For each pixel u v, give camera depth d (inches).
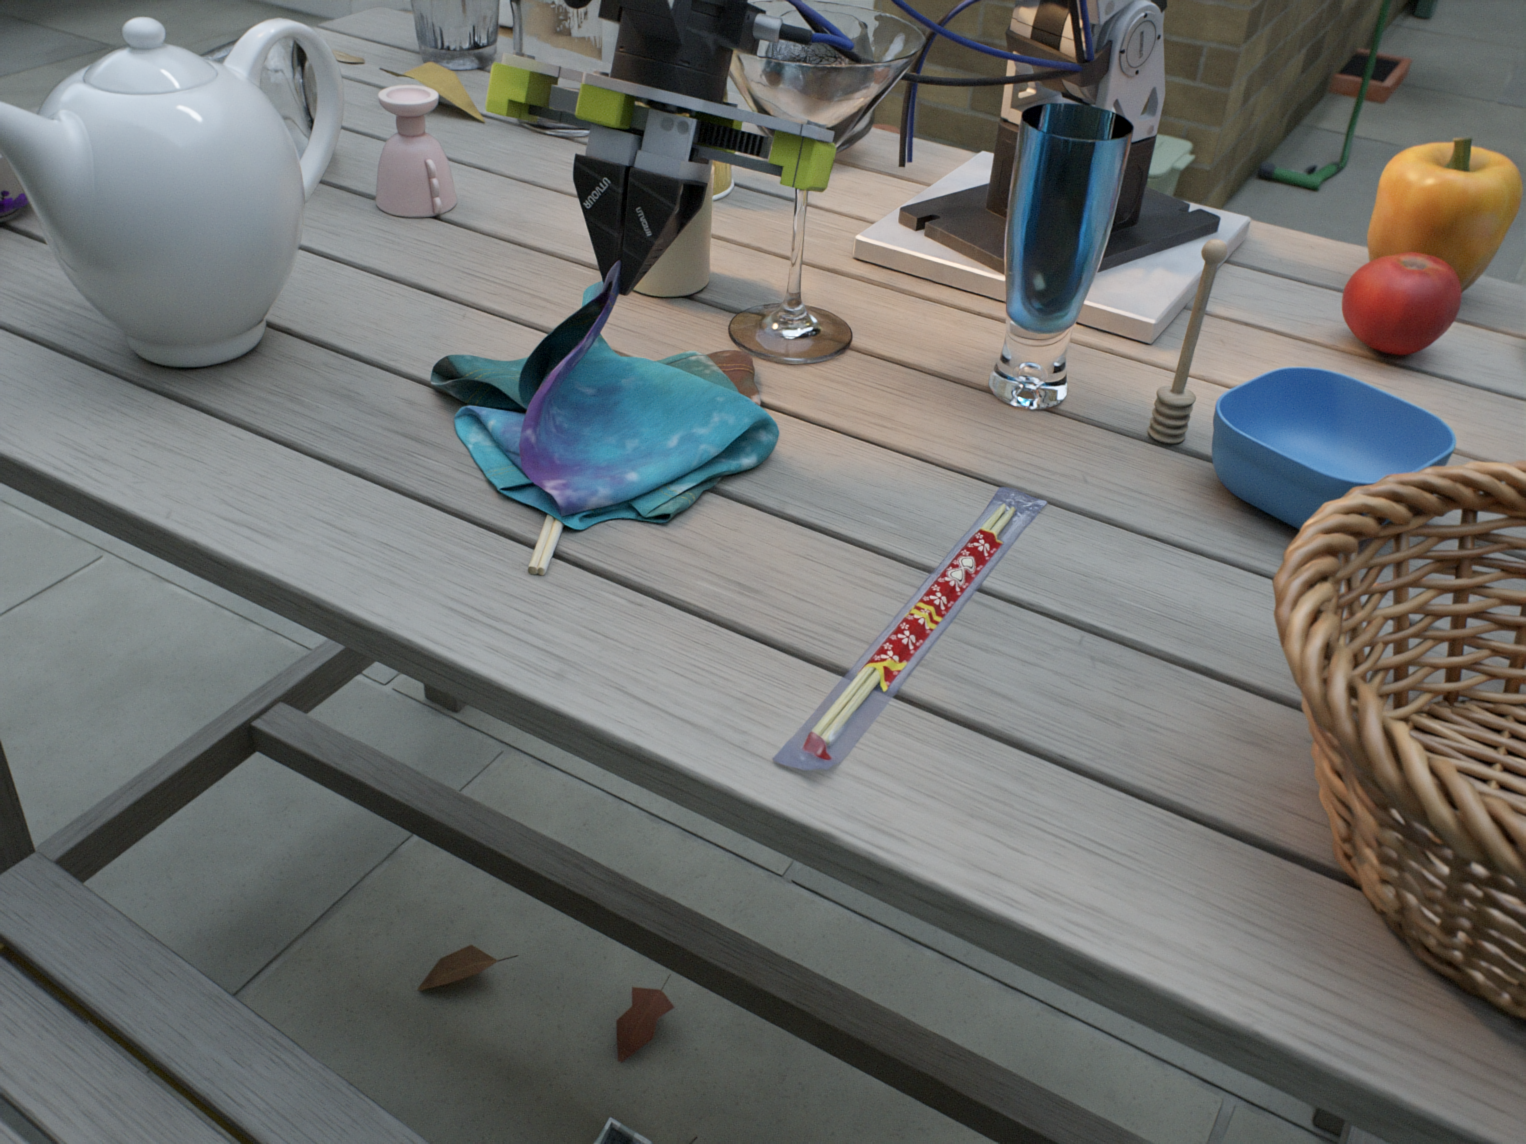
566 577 25.75
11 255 35.07
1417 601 23.00
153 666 67.53
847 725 22.97
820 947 56.31
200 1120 28.93
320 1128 28.91
